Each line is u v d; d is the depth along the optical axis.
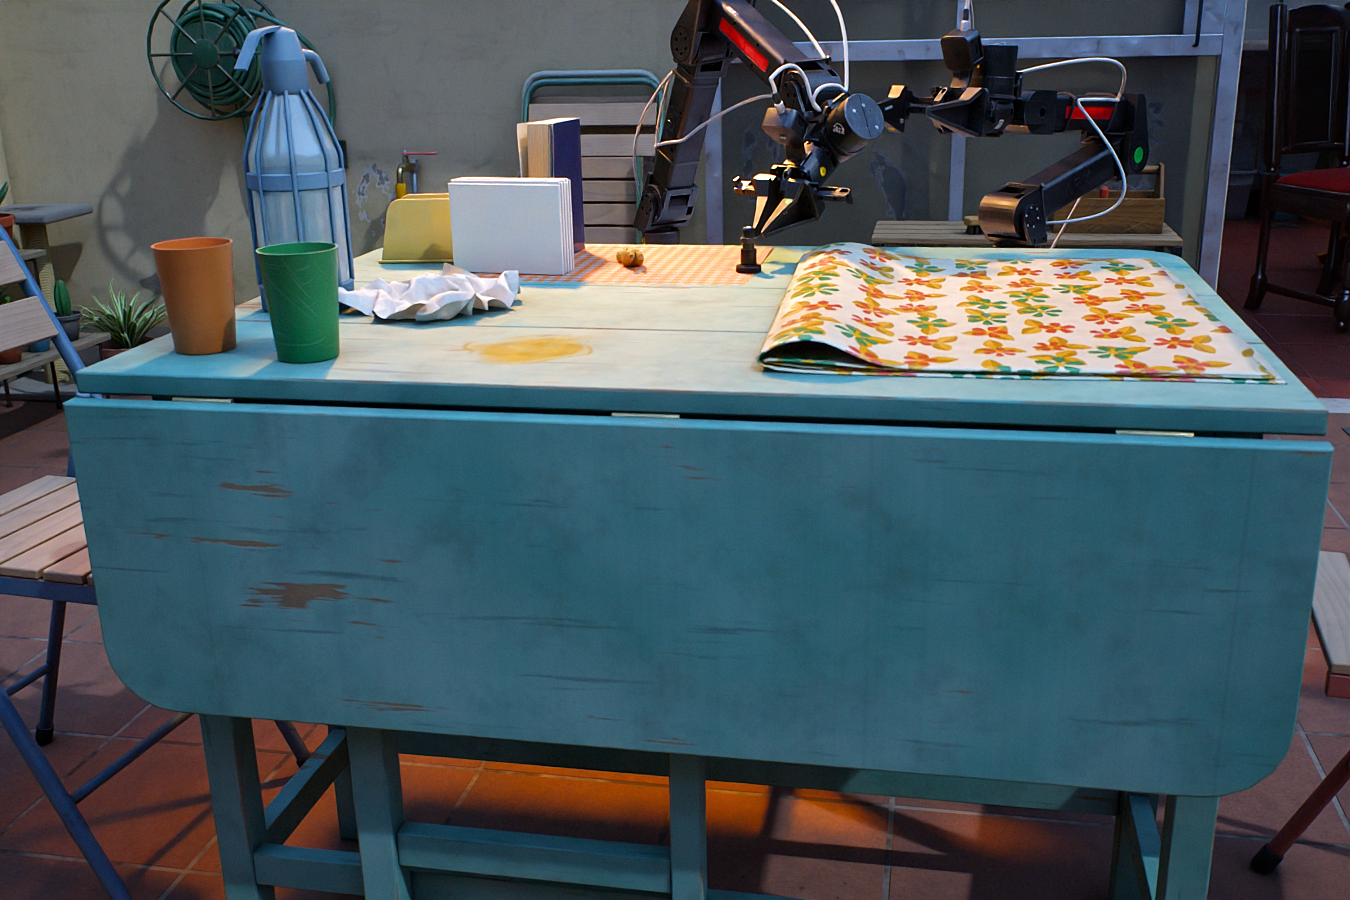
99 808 1.893
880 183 3.646
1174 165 3.436
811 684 1.182
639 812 1.854
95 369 1.263
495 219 1.679
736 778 1.677
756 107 3.647
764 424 1.128
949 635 1.143
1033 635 1.128
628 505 1.163
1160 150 3.483
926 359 1.205
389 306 1.442
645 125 3.629
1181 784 1.144
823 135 1.720
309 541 1.236
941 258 1.745
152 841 1.813
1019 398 1.100
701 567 1.168
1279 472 1.047
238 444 1.219
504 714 1.254
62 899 1.696
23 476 3.323
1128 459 1.066
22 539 1.643
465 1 3.710
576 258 1.799
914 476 1.105
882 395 1.117
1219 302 1.441
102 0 3.913
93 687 2.243
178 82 3.946
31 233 3.963
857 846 1.767
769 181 1.702
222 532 1.252
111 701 2.195
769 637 1.176
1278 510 1.056
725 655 1.190
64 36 3.970
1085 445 1.069
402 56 3.792
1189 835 1.260
